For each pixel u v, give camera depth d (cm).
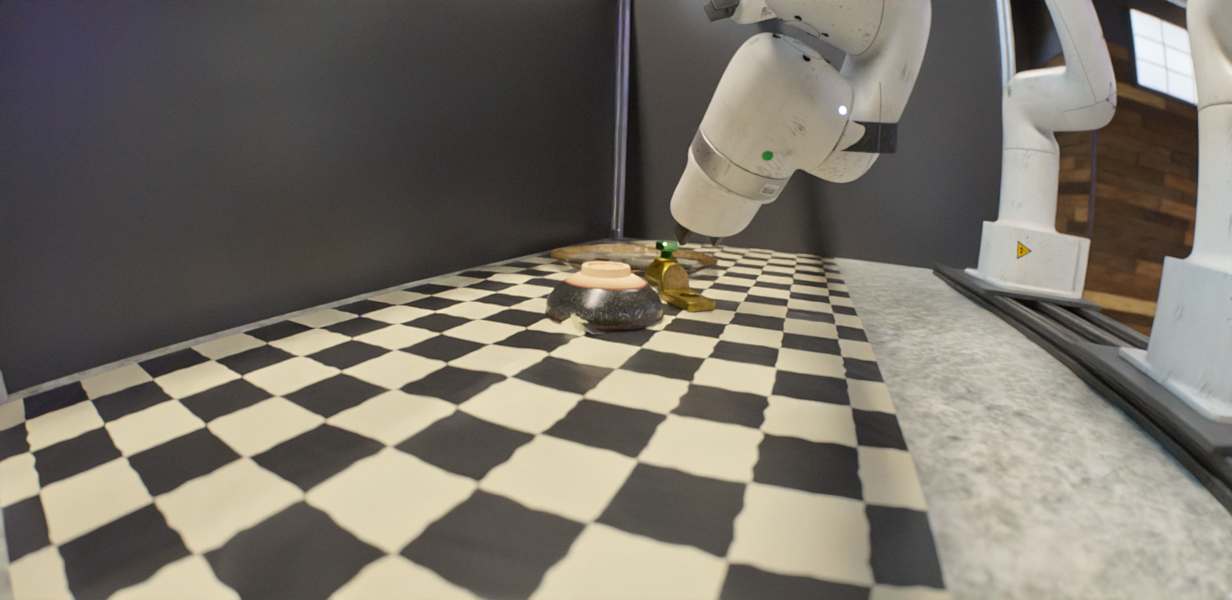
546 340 31.7
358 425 19.2
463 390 23.2
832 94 26.9
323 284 39.3
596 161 88.6
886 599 10.1
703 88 87.2
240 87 28.6
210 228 28.6
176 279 26.5
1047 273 42.0
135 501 11.3
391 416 20.1
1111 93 30.1
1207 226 12.7
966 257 72.3
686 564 12.4
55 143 16.6
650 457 18.3
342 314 36.3
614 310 34.6
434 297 43.1
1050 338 29.6
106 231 21.1
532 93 66.0
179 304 26.9
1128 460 13.4
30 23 12.5
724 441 19.5
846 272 66.7
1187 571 6.1
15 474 9.6
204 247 28.3
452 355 28.6
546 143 71.5
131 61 20.2
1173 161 179.6
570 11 72.0
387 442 17.9
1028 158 42.7
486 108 57.1
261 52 29.4
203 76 25.6
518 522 14.1
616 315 34.5
